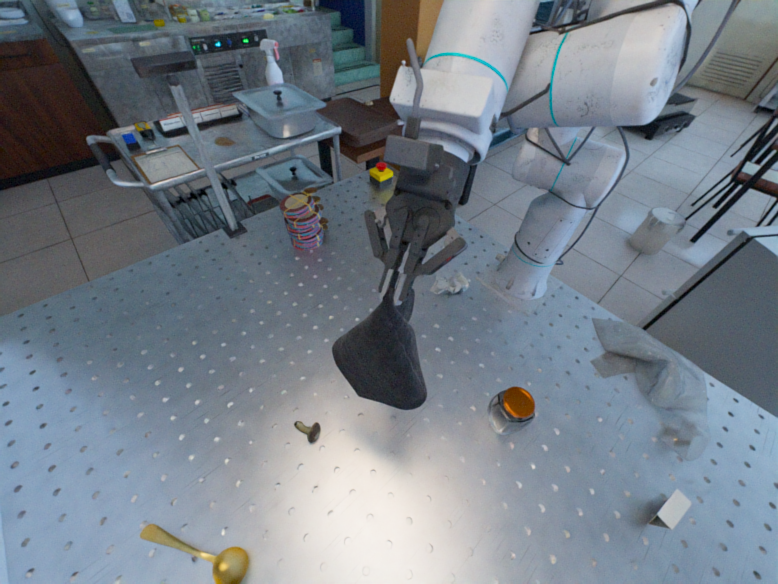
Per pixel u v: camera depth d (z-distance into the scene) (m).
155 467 0.615
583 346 0.846
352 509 0.587
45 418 0.662
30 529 0.545
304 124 1.312
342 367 0.484
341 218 1.150
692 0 0.329
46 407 0.676
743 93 4.739
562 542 0.572
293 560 0.537
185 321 0.833
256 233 1.073
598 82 0.315
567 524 0.589
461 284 0.943
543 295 0.941
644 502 0.619
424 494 0.609
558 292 0.968
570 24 0.362
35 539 0.537
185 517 0.567
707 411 0.746
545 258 0.825
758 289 1.123
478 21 0.303
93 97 2.876
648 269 2.206
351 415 0.698
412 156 0.278
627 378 0.794
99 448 0.631
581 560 0.557
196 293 0.895
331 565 0.535
